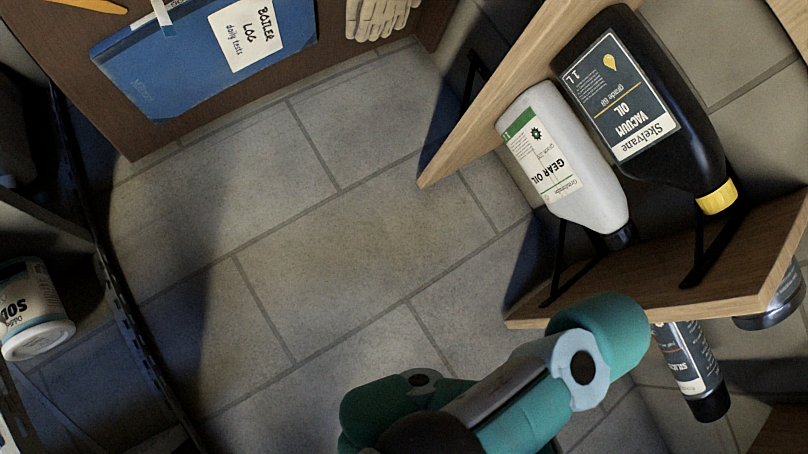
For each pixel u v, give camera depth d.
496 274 0.774
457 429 0.073
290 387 0.643
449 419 0.076
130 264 0.637
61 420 0.525
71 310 0.588
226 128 0.742
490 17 0.652
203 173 0.710
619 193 0.470
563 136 0.475
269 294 0.679
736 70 0.348
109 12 0.361
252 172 0.730
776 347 0.421
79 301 0.596
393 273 0.734
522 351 0.100
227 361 0.632
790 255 0.275
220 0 0.443
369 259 0.732
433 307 0.732
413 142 0.814
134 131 0.576
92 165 0.664
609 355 0.091
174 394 0.591
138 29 0.399
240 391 0.623
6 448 0.194
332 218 0.739
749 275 0.284
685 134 0.334
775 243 0.289
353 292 0.710
